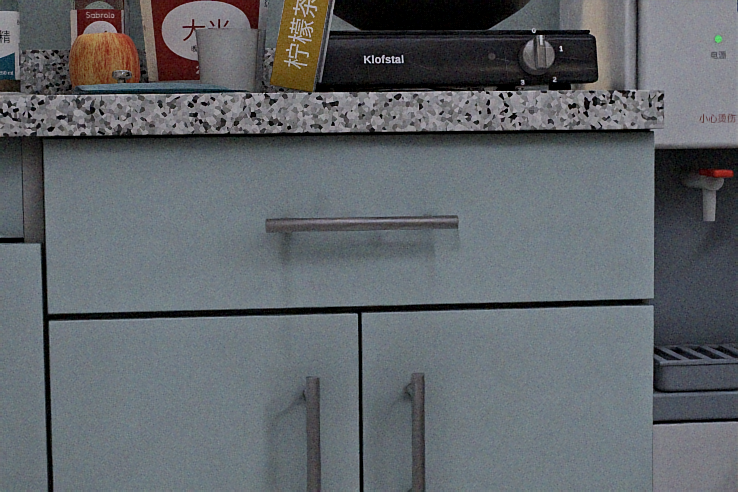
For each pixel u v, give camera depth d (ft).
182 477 4.675
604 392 4.812
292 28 4.685
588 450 4.821
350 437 4.727
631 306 4.801
